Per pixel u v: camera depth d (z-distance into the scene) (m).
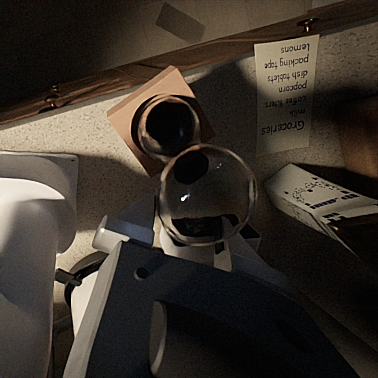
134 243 0.120
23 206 0.270
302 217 0.272
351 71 0.270
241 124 0.307
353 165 0.288
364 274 0.330
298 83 0.280
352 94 0.276
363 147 0.274
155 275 0.097
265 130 0.302
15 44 1.222
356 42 0.263
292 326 0.082
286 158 0.306
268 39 0.591
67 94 0.763
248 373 0.063
